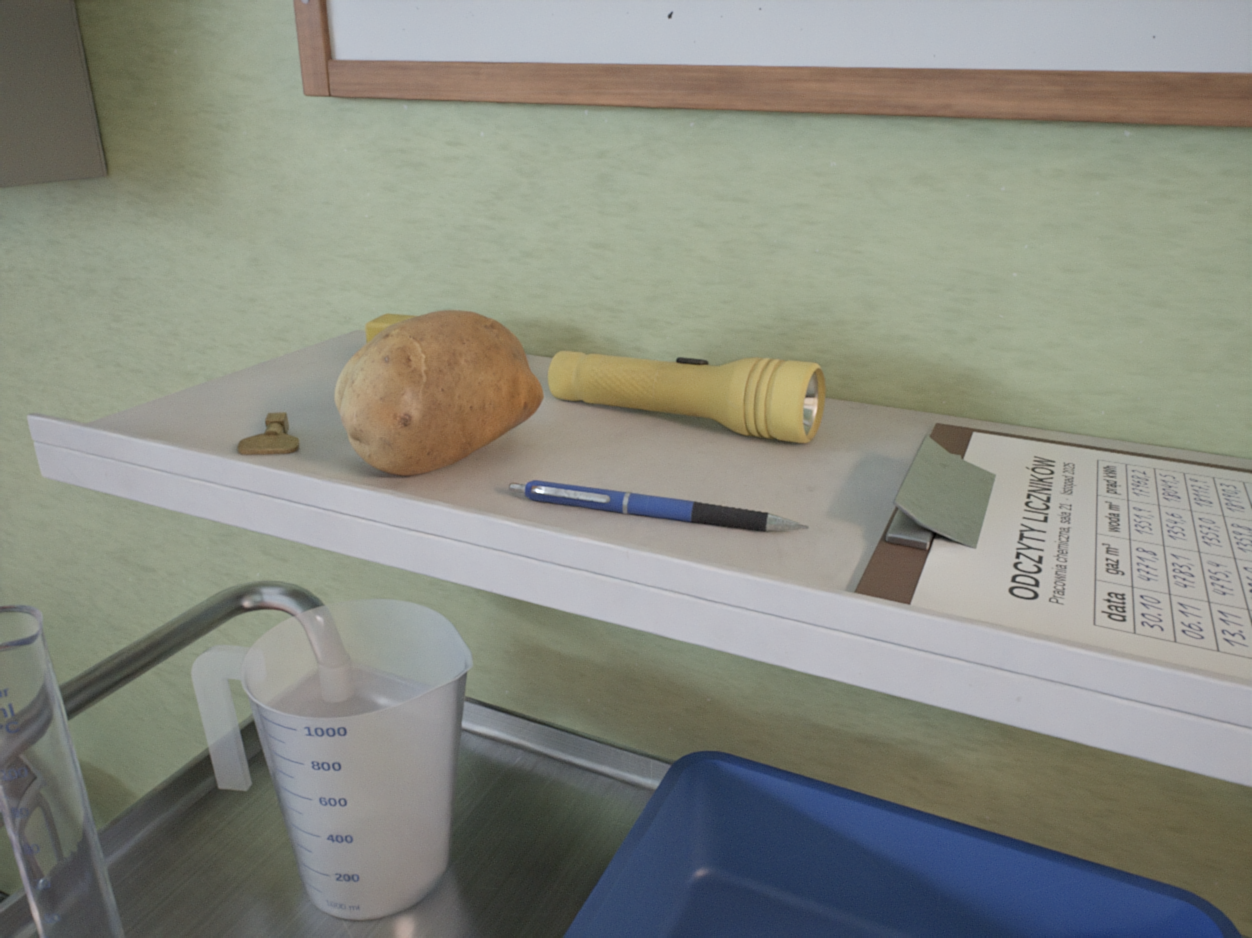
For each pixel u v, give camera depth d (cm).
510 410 48.8
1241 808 59.4
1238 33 45.0
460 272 69.2
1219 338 50.9
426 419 45.1
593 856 58.4
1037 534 42.4
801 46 53.1
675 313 63.4
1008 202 52.8
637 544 41.8
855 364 59.6
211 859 57.8
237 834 59.6
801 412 50.7
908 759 68.1
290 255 75.2
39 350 92.2
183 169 76.7
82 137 77.5
